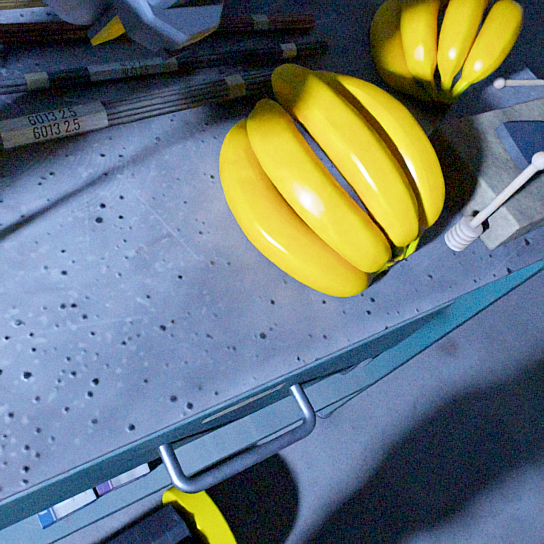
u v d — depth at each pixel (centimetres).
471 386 138.6
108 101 40.2
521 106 53.0
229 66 48.8
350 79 40.6
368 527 113.3
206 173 41.9
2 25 41.4
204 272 37.6
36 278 33.8
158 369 33.3
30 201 36.3
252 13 53.8
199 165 42.1
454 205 48.6
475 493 124.3
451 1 51.2
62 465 29.1
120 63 43.3
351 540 110.9
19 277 33.5
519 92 61.4
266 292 38.3
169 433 36.9
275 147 36.4
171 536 82.3
